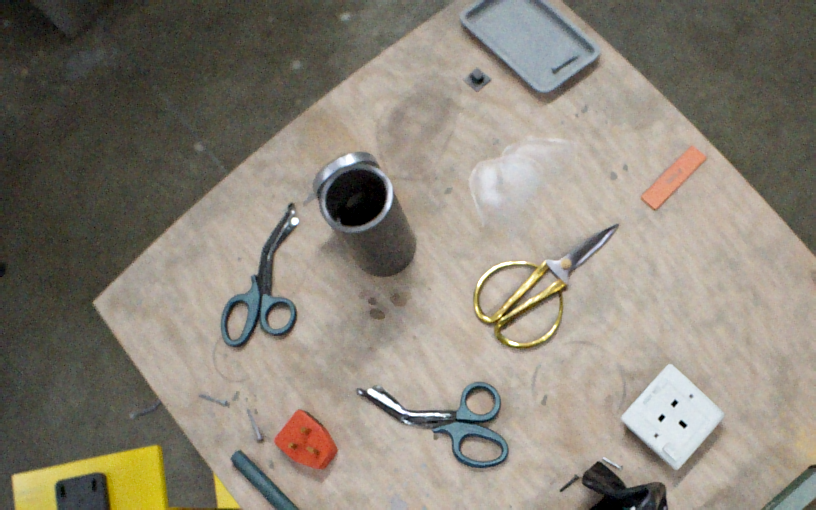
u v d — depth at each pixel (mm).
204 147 1651
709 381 833
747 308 836
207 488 1629
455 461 831
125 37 1661
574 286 836
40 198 1648
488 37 841
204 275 836
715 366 834
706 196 839
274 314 835
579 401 833
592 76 843
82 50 1660
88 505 803
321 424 820
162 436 1632
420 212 838
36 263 1643
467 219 838
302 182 839
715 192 840
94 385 1635
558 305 835
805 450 832
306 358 833
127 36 1661
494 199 839
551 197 839
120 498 813
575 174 840
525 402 832
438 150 840
